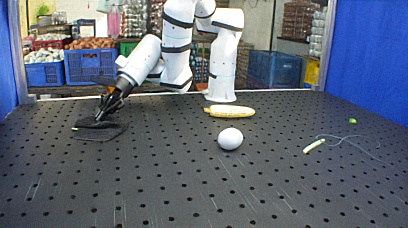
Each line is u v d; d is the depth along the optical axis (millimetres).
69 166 596
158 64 951
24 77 985
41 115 896
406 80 954
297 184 581
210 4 951
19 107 963
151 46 885
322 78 1462
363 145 791
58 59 1828
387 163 673
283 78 2703
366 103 1196
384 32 1039
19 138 706
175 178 589
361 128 944
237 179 597
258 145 771
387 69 1046
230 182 584
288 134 858
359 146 783
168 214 472
